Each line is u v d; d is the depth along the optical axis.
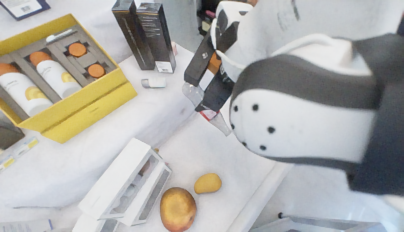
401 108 0.061
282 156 0.122
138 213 0.437
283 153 0.117
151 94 0.535
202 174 0.585
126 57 0.656
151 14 0.404
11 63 0.383
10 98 0.369
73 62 0.417
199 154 0.623
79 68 0.418
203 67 0.253
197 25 2.167
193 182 0.572
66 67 0.411
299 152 0.107
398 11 0.106
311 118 0.089
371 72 0.076
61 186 0.441
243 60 0.196
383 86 0.062
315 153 0.100
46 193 0.433
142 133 0.517
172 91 0.540
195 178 0.579
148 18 0.414
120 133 0.470
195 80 0.252
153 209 0.535
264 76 0.104
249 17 0.173
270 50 0.169
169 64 0.544
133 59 0.624
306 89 0.087
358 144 0.080
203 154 0.622
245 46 0.183
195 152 0.627
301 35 0.141
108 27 0.544
